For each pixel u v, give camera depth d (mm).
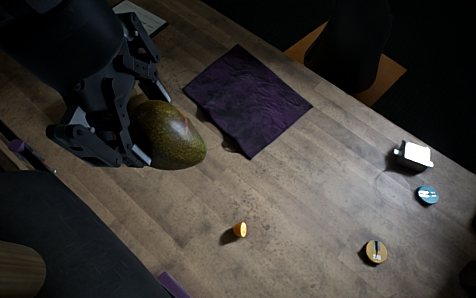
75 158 575
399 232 544
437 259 525
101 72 230
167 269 489
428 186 584
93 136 222
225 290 480
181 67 706
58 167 564
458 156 1693
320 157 611
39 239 113
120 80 252
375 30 742
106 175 562
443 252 532
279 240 524
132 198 544
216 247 511
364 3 718
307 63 918
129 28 271
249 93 676
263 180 578
